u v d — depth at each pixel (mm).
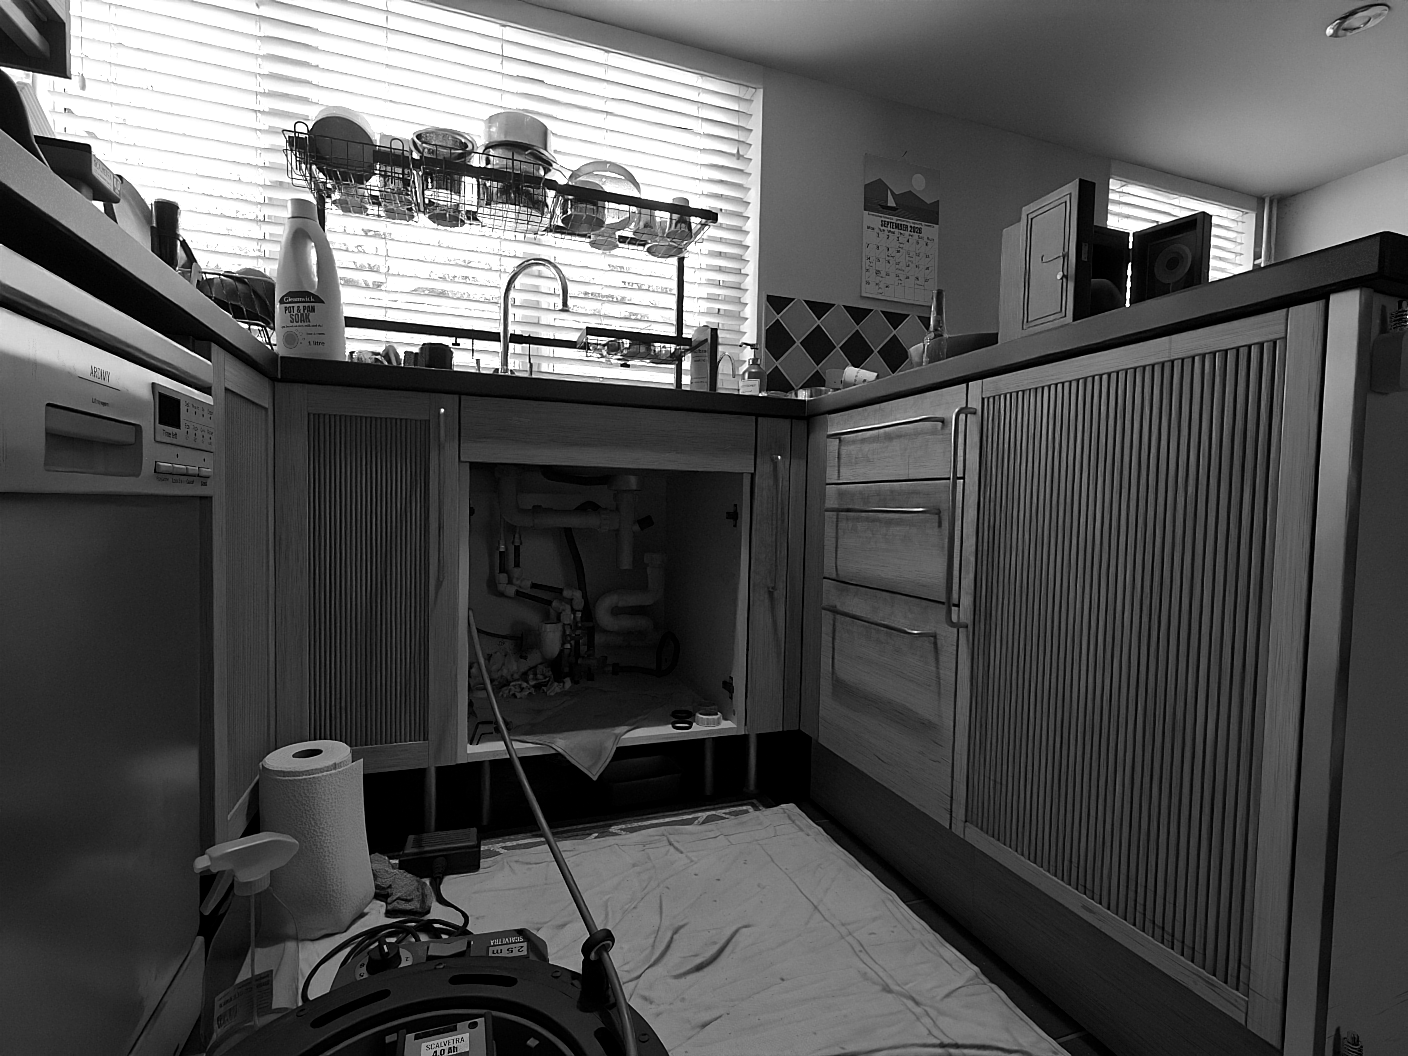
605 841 1290
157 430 648
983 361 949
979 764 971
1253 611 636
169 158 1589
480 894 1107
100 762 582
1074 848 818
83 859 557
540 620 1846
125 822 628
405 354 1290
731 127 2033
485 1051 600
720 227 2031
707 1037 819
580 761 1311
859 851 1297
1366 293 563
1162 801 717
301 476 1131
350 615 1172
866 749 1231
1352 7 1742
